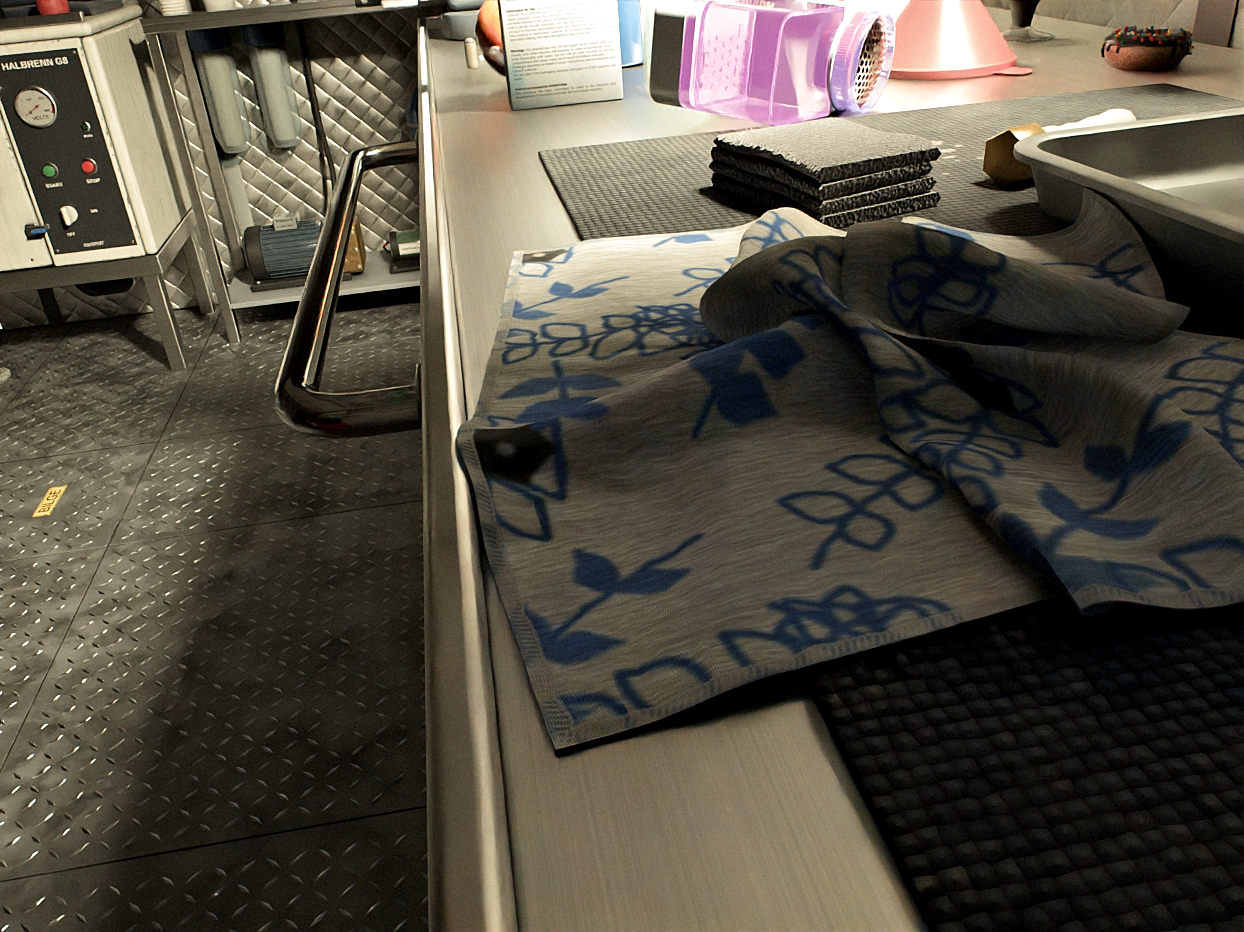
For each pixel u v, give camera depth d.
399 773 1.377
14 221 2.437
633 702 0.194
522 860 0.166
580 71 0.758
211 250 2.713
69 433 2.405
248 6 2.731
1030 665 0.193
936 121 0.613
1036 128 0.473
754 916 0.154
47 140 2.365
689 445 0.269
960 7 0.750
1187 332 0.316
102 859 1.284
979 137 0.569
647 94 0.785
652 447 0.268
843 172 0.435
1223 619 0.200
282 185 3.005
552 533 0.248
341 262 0.505
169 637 1.680
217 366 2.704
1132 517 0.223
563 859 0.166
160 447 2.303
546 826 0.172
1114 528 0.221
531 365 0.340
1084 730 0.178
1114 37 0.731
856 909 0.154
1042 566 0.209
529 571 0.235
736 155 0.489
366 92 2.920
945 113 0.631
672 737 0.188
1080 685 0.187
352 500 2.030
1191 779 0.166
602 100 0.771
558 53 0.749
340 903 1.202
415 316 2.924
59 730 1.501
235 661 1.613
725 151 0.497
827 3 0.634
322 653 1.614
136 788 1.387
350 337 2.816
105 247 2.502
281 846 1.282
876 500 0.245
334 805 1.336
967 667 0.194
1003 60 0.755
